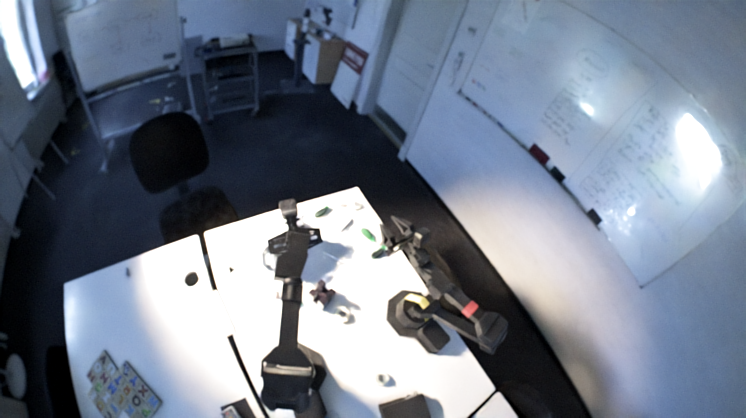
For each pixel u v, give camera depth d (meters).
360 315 0.939
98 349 0.519
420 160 2.564
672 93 0.578
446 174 2.309
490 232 2.031
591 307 1.291
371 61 2.718
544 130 1.375
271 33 3.907
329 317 0.908
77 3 1.254
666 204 0.759
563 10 0.936
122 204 1.631
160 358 0.617
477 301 1.875
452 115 2.040
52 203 1.314
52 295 0.907
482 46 1.538
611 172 1.048
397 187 2.500
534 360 1.592
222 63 3.638
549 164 1.413
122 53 1.251
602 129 1.031
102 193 1.616
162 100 2.672
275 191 2.137
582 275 1.346
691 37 0.341
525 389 0.744
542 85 1.278
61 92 1.774
